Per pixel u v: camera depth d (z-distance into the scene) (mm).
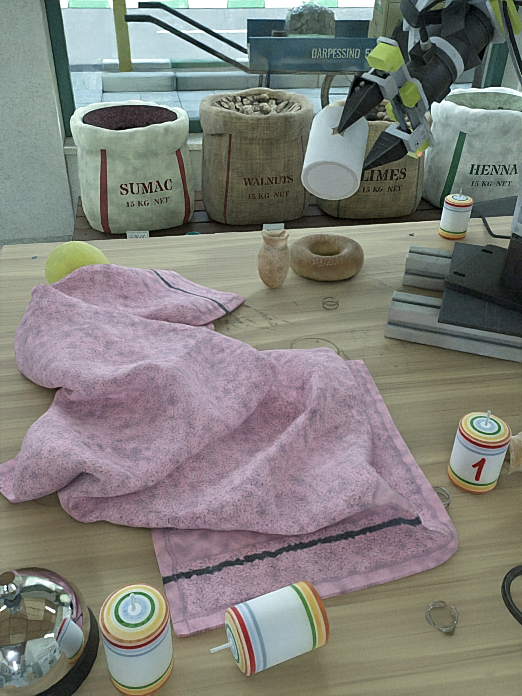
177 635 419
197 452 529
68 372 571
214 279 837
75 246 748
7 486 512
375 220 2373
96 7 9732
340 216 2357
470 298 707
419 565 464
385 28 3315
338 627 427
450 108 2277
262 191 2200
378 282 836
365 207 2318
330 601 443
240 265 872
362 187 2270
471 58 744
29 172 2473
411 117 759
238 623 385
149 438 536
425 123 778
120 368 584
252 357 610
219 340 650
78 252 739
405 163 2246
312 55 3292
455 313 679
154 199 2145
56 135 2415
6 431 584
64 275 729
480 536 492
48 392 633
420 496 515
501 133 2234
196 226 2305
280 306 780
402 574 458
